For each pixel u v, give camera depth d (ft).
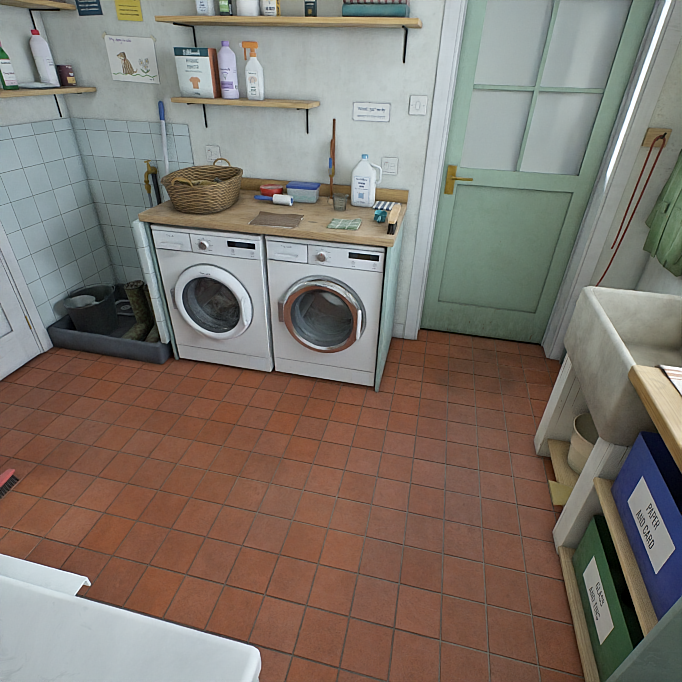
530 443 7.053
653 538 3.618
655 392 3.518
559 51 6.877
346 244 6.718
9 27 7.289
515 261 8.769
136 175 9.005
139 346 8.469
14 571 2.401
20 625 2.118
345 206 7.772
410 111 7.258
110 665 1.988
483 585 5.100
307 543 5.492
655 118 6.597
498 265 8.890
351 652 4.488
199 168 8.044
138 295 8.744
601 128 7.235
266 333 7.919
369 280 6.959
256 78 7.109
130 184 9.146
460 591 5.036
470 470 6.553
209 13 6.760
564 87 7.095
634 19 6.436
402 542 5.533
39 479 6.221
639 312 5.503
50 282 8.768
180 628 2.130
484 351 9.307
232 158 8.391
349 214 7.364
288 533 5.602
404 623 4.732
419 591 5.024
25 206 8.000
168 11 7.302
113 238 9.976
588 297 5.310
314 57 7.180
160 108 8.101
